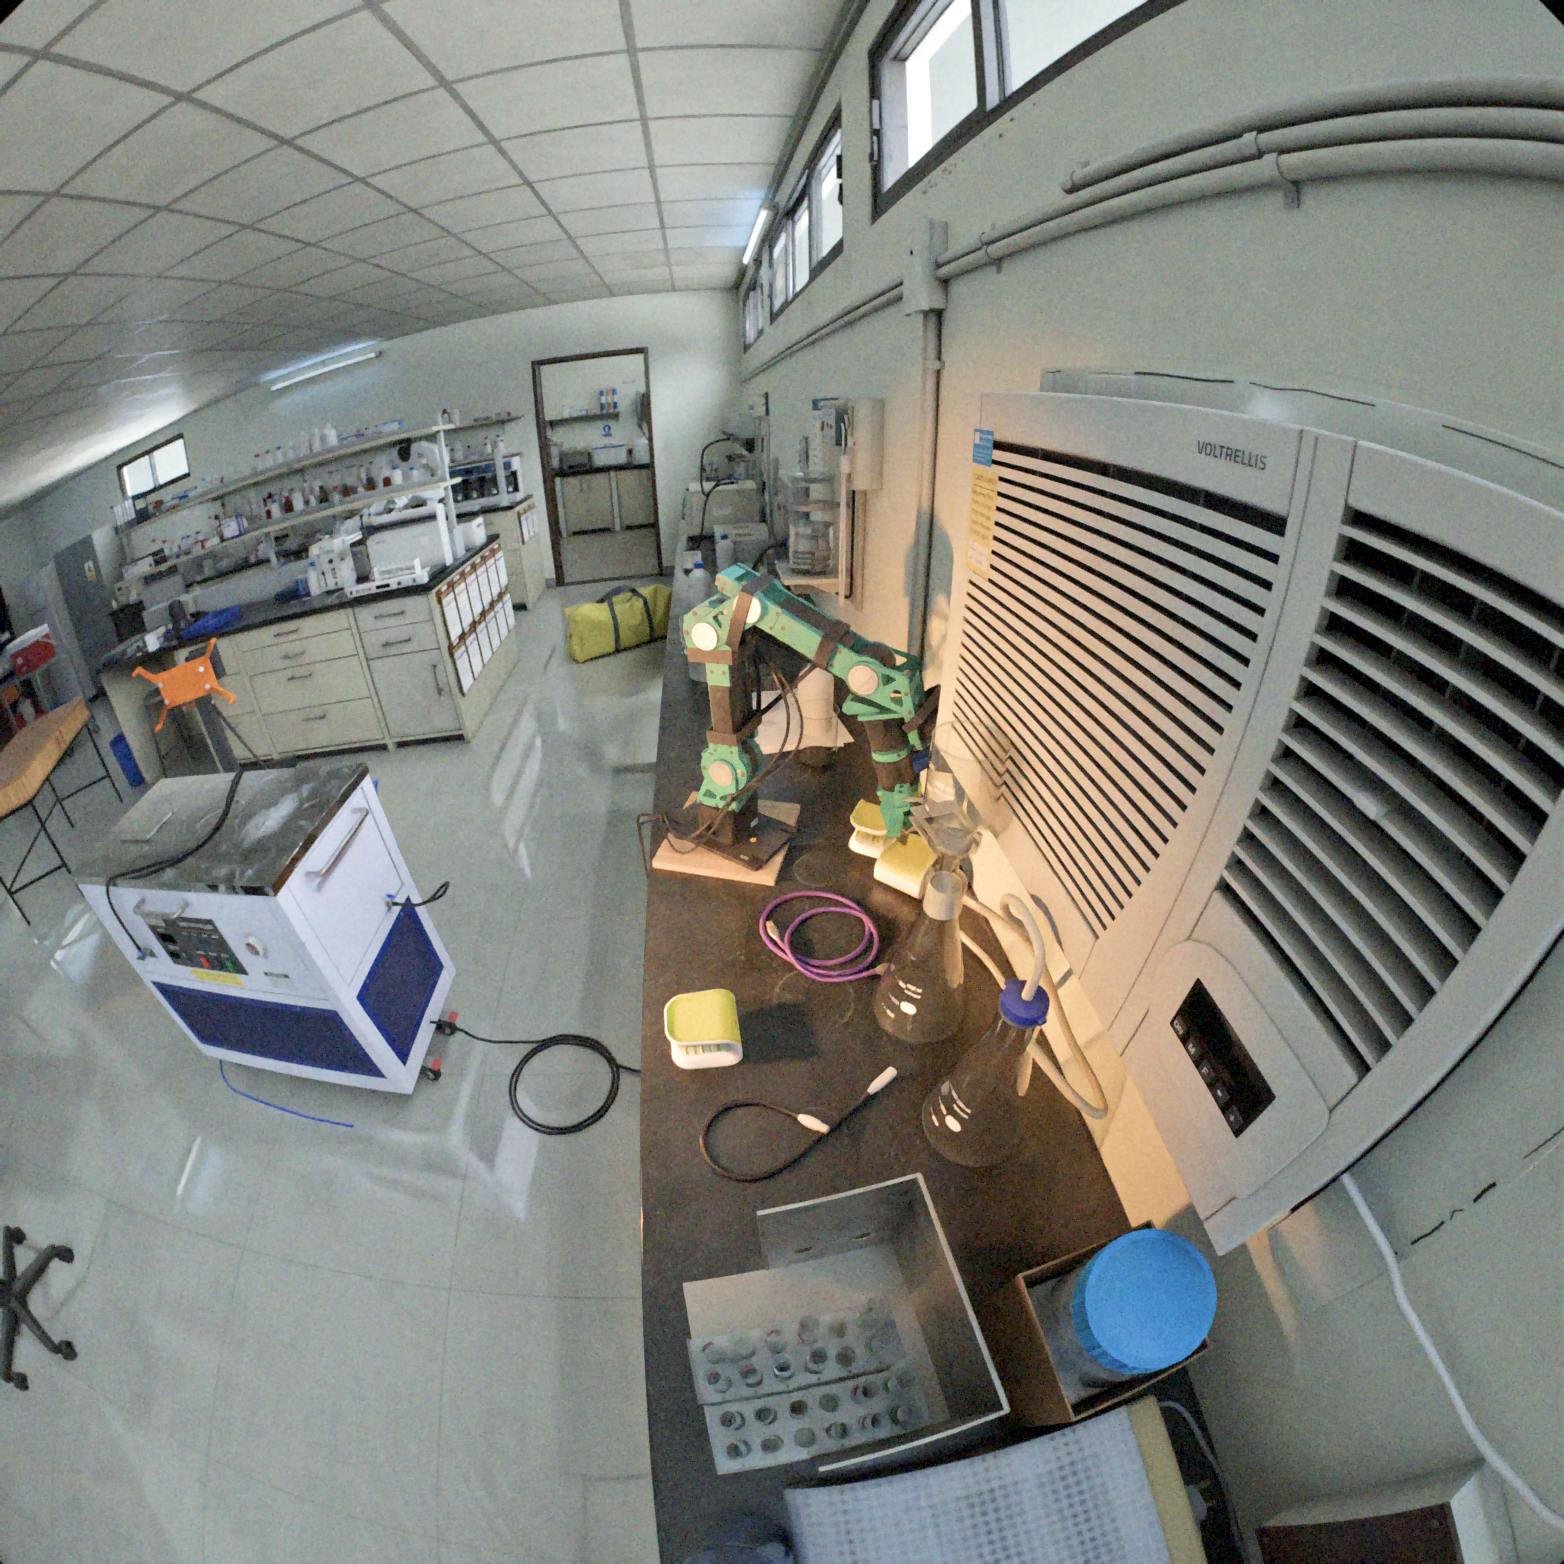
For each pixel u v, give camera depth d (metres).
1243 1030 0.284
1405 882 0.186
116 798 2.684
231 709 2.675
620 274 3.399
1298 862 0.255
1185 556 0.312
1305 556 0.223
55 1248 0.633
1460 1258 0.157
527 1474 0.699
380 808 1.333
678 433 4.874
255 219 1.084
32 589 3.424
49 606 3.612
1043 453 0.476
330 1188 1.165
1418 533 0.157
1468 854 0.150
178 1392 0.560
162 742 2.926
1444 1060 0.151
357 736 2.914
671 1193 0.604
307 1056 1.249
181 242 0.944
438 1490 0.621
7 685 2.681
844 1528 0.266
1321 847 0.237
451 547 2.939
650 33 0.771
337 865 1.149
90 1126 1.054
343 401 4.116
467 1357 0.894
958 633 0.686
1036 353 0.598
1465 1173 0.171
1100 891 0.445
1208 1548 0.203
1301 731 0.255
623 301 4.156
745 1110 0.694
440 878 2.186
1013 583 0.541
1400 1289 0.177
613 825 2.459
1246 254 0.272
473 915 2.031
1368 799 0.200
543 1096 1.479
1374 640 0.233
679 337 4.404
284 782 1.210
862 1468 0.356
